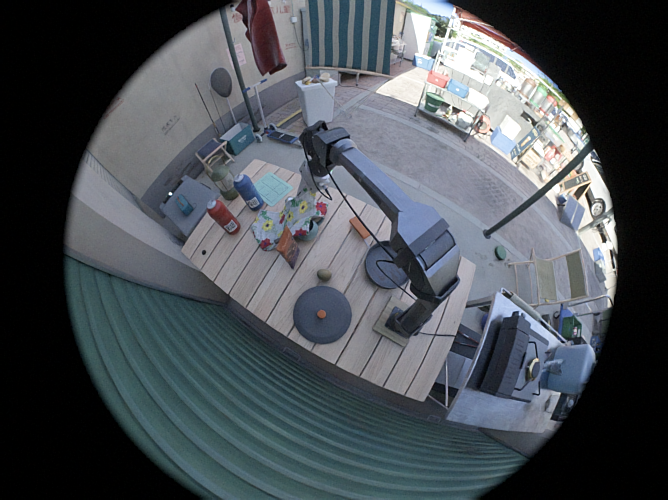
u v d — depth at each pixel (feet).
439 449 1.714
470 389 1.431
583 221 6.250
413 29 8.439
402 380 1.783
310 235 2.147
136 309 1.232
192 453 0.451
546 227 5.454
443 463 1.279
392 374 1.809
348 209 2.458
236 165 5.712
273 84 5.792
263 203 2.469
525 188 6.147
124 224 1.339
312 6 1.420
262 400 1.572
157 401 0.623
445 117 6.383
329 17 1.700
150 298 1.637
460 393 1.432
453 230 5.041
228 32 2.128
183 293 2.602
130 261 1.441
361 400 3.189
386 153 5.981
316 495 0.569
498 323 1.672
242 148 5.923
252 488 0.445
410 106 7.531
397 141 6.274
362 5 1.294
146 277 1.778
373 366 1.841
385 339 1.942
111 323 0.744
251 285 2.096
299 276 2.151
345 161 0.970
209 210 1.772
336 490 0.680
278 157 5.802
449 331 1.965
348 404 2.671
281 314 2.003
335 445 1.365
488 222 5.229
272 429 1.212
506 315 1.700
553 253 5.010
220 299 3.902
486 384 1.334
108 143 1.681
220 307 3.745
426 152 6.160
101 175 2.656
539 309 4.212
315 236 2.212
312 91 4.913
